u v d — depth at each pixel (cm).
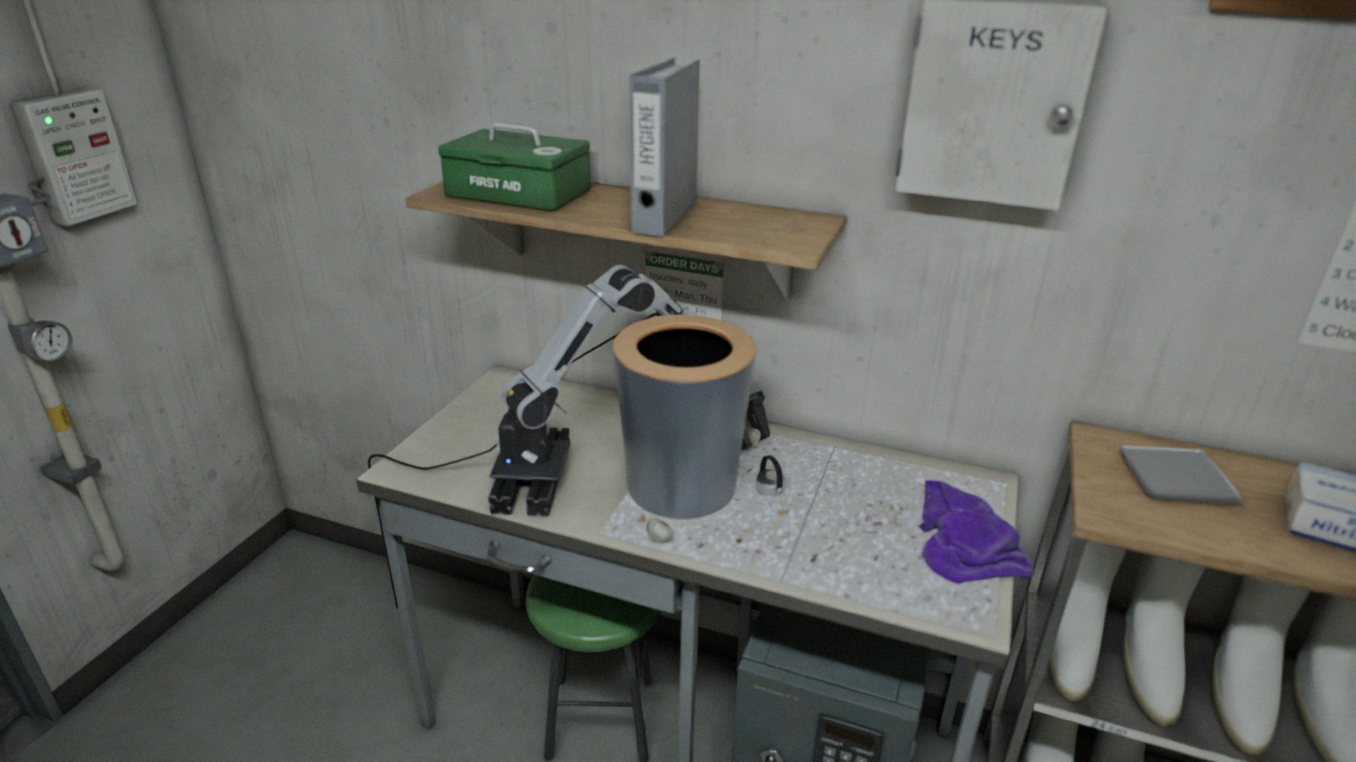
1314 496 130.8
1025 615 175.2
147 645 223.1
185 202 209.3
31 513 187.9
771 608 176.0
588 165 166.1
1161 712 149.3
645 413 145.0
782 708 163.1
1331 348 140.7
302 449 246.2
